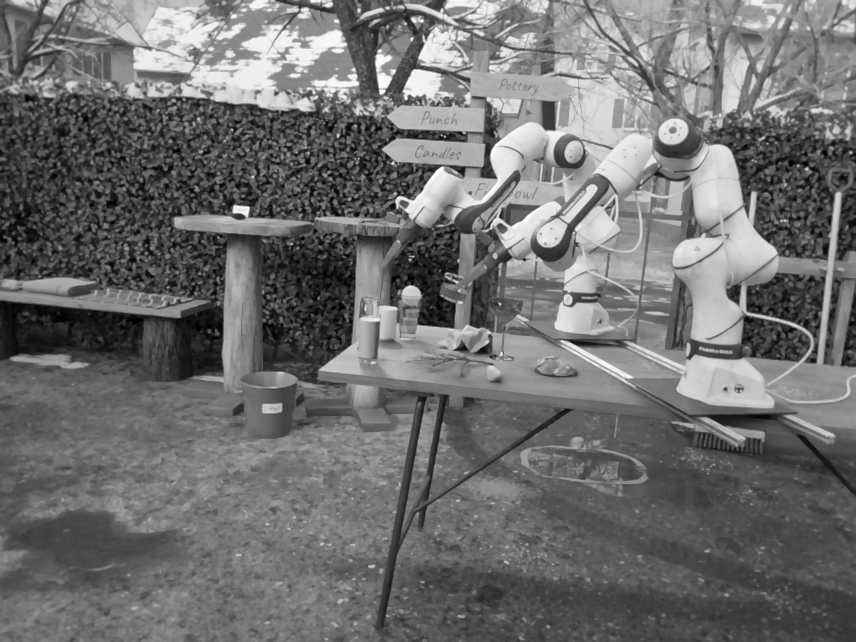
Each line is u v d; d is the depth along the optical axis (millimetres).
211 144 4642
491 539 2561
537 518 2747
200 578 2201
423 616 2081
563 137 2162
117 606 2036
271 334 4996
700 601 2251
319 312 4635
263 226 3499
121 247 4525
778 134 3807
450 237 4507
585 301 2397
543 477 3141
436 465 3198
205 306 4285
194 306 4156
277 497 2783
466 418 3866
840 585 2401
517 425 3806
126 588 2125
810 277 4092
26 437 3216
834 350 3645
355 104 4110
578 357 2175
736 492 3113
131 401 3792
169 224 4646
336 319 4531
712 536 2692
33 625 1930
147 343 4159
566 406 1751
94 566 2229
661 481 3181
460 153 3744
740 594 2306
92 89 4390
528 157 2162
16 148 4499
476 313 4142
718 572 2434
